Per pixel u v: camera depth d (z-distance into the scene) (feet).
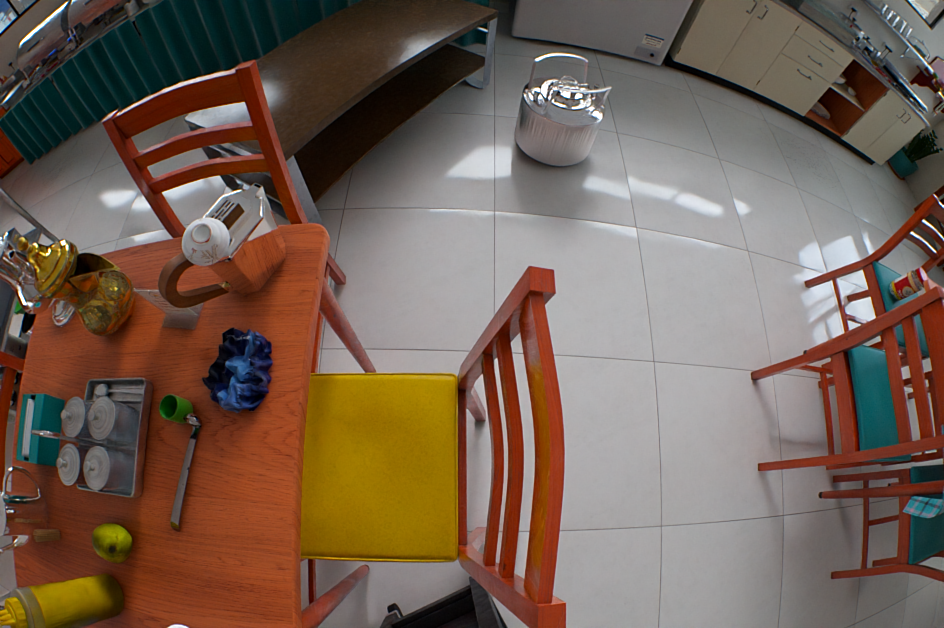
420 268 4.604
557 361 4.556
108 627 1.488
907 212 6.404
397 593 3.992
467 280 4.627
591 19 4.898
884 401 3.304
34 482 1.459
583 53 5.696
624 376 4.602
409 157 4.883
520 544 4.188
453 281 4.610
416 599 3.999
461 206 4.802
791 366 4.124
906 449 2.463
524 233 4.807
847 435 3.358
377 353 4.391
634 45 5.336
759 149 5.703
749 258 5.133
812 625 4.300
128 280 1.672
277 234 1.774
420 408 2.811
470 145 5.001
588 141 4.542
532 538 1.515
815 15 3.042
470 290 4.609
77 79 3.070
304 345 1.850
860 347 3.368
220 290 1.725
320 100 3.303
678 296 4.867
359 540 2.642
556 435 1.396
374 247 4.605
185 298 1.525
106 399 1.457
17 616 0.753
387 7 3.733
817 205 5.636
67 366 1.693
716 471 4.519
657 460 4.472
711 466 4.523
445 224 4.736
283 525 1.706
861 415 3.228
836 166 6.077
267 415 1.780
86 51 2.532
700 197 5.239
